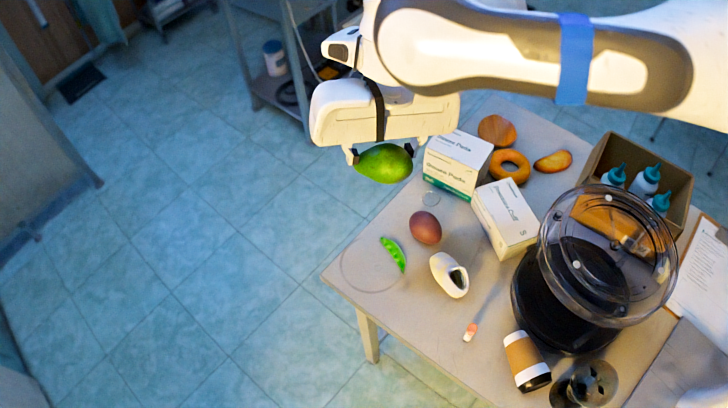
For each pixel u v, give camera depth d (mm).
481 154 855
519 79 292
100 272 1723
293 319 1570
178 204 1924
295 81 1767
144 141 2200
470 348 736
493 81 304
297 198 1901
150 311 1606
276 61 2076
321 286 1645
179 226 1849
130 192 1989
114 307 1619
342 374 1437
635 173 851
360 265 852
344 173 1968
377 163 568
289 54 1650
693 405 561
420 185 959
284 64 2126
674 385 628
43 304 1630
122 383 1423
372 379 1420
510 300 785
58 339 1529
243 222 1843
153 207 1923
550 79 279
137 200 1956
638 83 246
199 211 1892
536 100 2194
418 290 812
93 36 2673
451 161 858
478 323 763
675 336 683
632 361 683
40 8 2226
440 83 327
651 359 679
